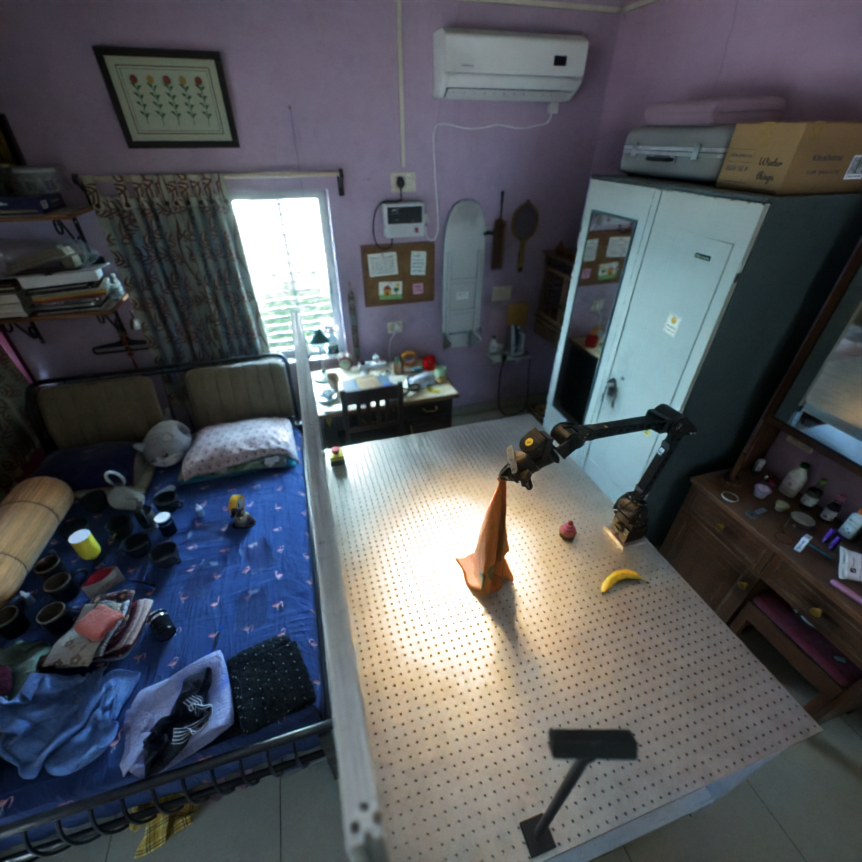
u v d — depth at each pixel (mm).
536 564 1537
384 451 2081
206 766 1313
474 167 2731
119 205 2250
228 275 2546
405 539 1631
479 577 1437
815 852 1513
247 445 2486
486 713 1142
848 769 1710
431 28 2285
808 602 1633
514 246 3105
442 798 1002
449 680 1211
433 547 1599
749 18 1854
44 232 2293
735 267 1526
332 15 2145
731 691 1188
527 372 3800
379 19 2204
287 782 1675
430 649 1284
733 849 1519
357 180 2582
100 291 2293
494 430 2228
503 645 1294
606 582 1441
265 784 1670
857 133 1392
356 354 3181
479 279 3116
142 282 2439
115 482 2351
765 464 2113
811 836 1547
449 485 1880
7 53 1909
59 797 1291
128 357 2767
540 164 2838
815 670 1673
